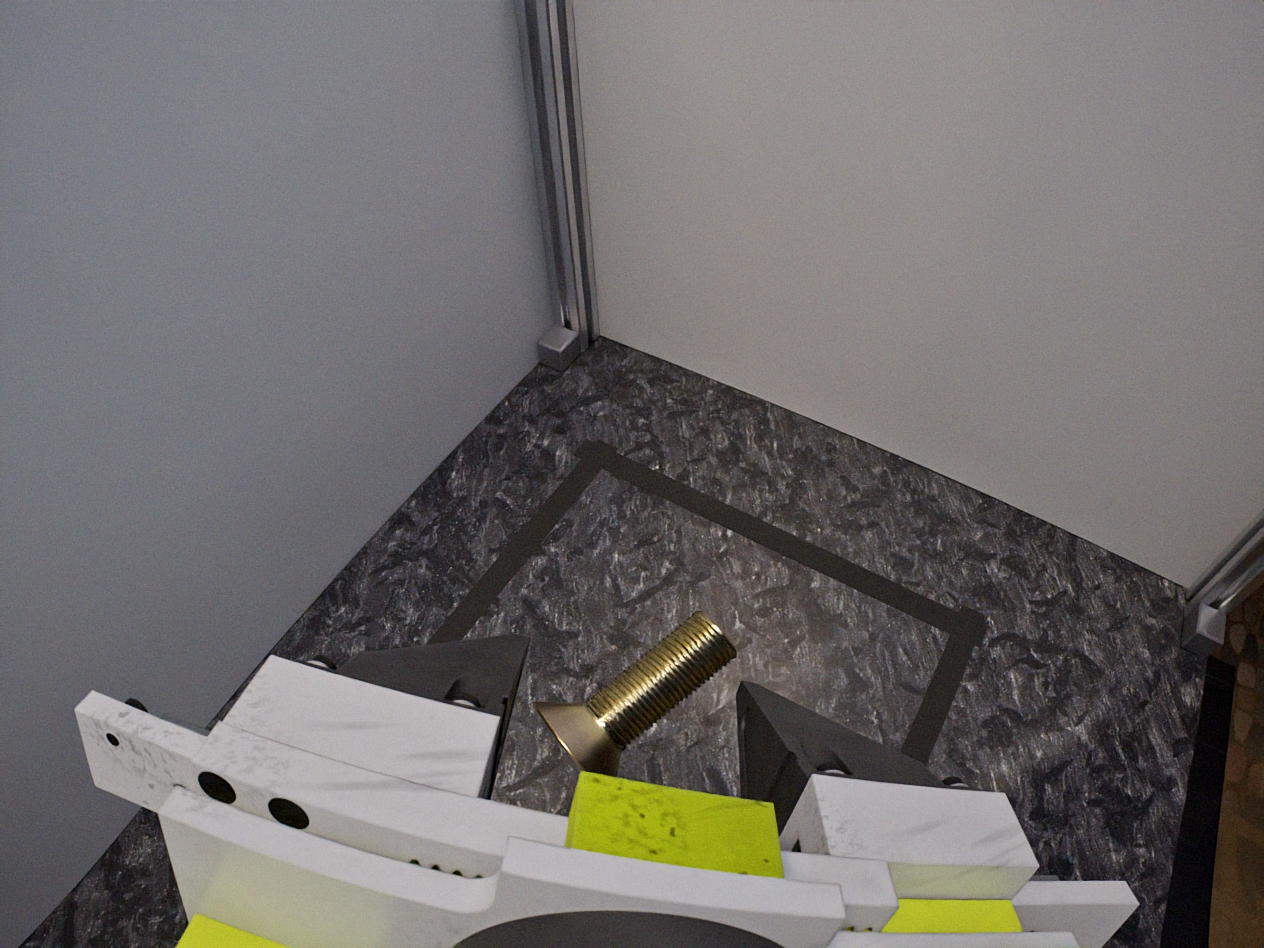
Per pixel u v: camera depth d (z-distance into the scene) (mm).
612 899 81
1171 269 362
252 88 321
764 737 157
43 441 295
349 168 406
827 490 588
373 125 406
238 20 293
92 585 349
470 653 160
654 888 82
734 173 503
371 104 396
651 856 87
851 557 548
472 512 588
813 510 577
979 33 338
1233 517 439
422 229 486
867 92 405
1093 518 525
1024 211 400
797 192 486
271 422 437
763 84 439
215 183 330
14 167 235
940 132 397
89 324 297
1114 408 451
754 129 468
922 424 568
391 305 492
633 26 454
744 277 567
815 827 115
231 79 307
